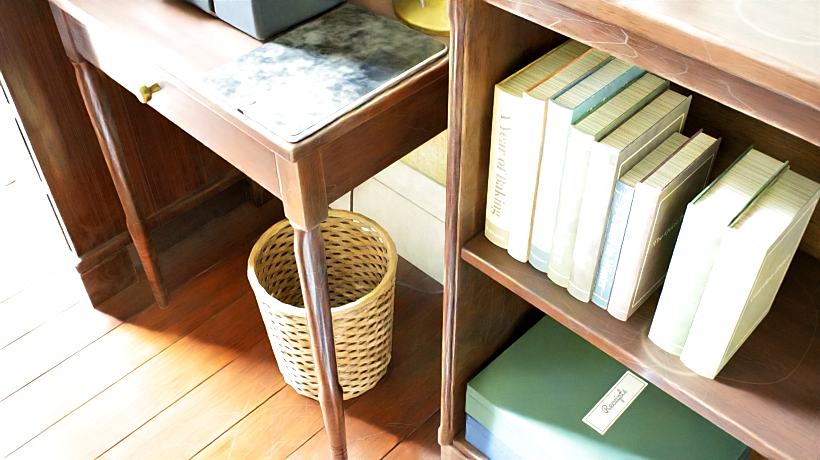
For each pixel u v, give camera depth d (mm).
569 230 856
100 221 1529
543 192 860
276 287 1438
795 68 531
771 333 858
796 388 805
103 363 1505
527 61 871
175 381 1473
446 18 959
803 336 854
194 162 1632
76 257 1534
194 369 1492
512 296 1160
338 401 1166
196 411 1424
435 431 1387
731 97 594
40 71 1290
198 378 1477
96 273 1564
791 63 534
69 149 1402
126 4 1036
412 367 1488
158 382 1472
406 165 1543
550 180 842
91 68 1218
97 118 1271
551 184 844
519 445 1141
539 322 1246
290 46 930
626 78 827
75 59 1192
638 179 776
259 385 1464
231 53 938
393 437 1379
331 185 918
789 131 574
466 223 949
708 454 1070
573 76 825
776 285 828
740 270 714
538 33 859
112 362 1507
